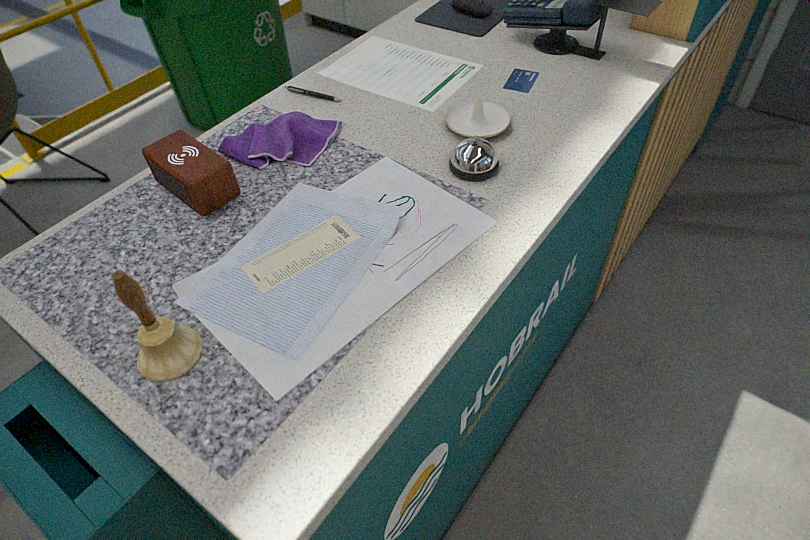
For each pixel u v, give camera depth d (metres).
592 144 0.970
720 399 1.623
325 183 0.927
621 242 1.651
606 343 1.771
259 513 0.568
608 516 1.417
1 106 1.897
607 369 1.707
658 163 1.575
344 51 1.246
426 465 0.901
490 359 0.956
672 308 1.854
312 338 0.712
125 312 0.756
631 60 1.163
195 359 0.693
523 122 1.025
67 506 0.651
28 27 2.365
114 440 0.705
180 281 0.774
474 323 0.738
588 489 1.464
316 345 0.705
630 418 1.595
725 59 1.842
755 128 2.519
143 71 4.393
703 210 2.169
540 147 0.971
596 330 1.807
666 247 2.043
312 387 0.664
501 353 1.007
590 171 0.921
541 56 1.191
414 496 0.924
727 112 2.615
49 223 2.286
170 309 0.756
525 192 0.891
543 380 1.673
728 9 1.418
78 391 0.757
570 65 1.160
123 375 0.688
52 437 0.817
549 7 1.152
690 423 1.576
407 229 0.842
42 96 4.194
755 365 1.694
